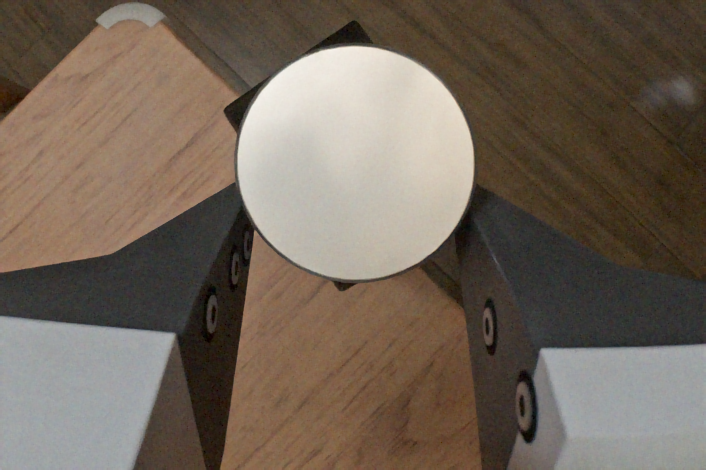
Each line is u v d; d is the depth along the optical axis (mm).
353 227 96
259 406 345
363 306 349
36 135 401
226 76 1118
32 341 70
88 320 76
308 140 98
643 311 64
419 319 342
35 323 73
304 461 334
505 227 92
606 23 1036
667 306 64
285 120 99
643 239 950
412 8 1095
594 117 1006
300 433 338
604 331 63
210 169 379
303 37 1113
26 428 59
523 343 66
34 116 404
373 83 97
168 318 75
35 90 408
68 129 399
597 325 64
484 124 1033
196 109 389
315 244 97
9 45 1197
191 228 101
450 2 1087
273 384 346
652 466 50
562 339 63
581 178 988
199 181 379
